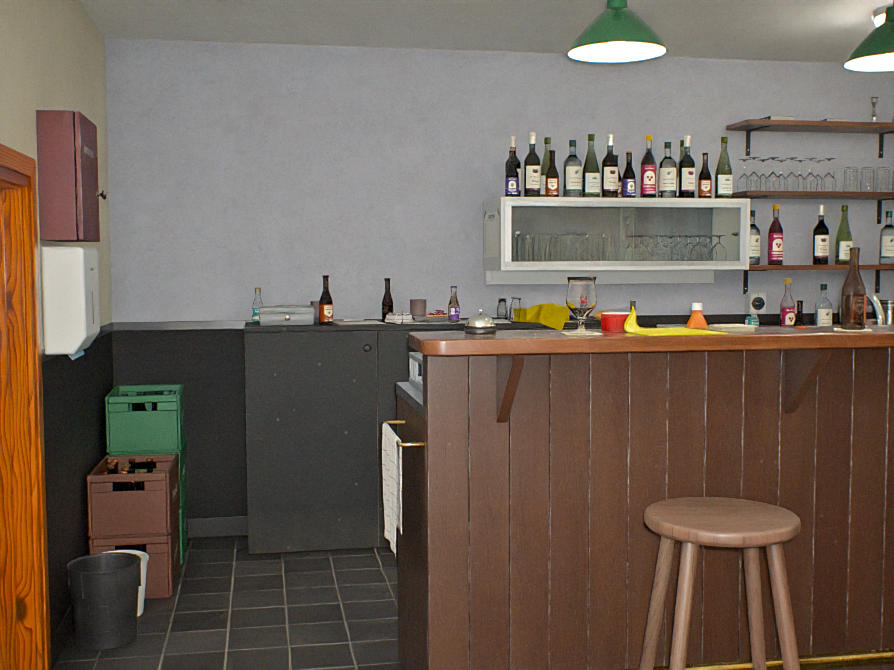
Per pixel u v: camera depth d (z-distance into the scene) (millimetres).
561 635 2780
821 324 5186
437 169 4887
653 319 5126
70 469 3617
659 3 4011
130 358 4695
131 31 4460
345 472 4555
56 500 3365
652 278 5096
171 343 4723
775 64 5155
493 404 2702
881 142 5281
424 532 2754
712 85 5103
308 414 4508
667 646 2838
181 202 4688
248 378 4451
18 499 2994
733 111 5132
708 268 4767
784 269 4981
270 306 4586
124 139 4625
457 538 2709
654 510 2239
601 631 2799
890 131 5184
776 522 2135
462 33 4521
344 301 4851
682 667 2099
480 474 2709
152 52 4621
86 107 4075
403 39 4638
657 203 4701
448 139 4887
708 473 2824
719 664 2681
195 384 4755
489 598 2736
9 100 2816
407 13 4157
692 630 2848
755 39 4663
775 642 2896
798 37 4625
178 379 4740
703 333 2594
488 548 2726
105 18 4223
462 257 4938
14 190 2935
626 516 2789
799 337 2607
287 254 4789
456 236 4926
